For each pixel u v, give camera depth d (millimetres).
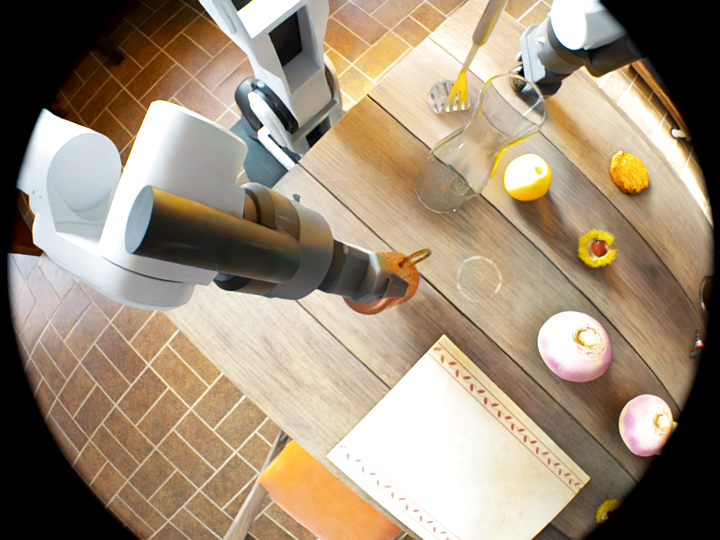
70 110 1319
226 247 160
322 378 516
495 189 542
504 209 540
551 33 358
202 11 1360
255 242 174
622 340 528
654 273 537
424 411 510
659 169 552
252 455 1232
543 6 1394
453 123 548
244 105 987
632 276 536
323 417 512
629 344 530
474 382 514
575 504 506
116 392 1237
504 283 531
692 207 549
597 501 506
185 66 1339
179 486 1215
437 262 532
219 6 359
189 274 186
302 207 256
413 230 535
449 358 516
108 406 1232
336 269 280
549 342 463
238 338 518
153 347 1254
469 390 513
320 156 541
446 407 511
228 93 1332
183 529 1200
